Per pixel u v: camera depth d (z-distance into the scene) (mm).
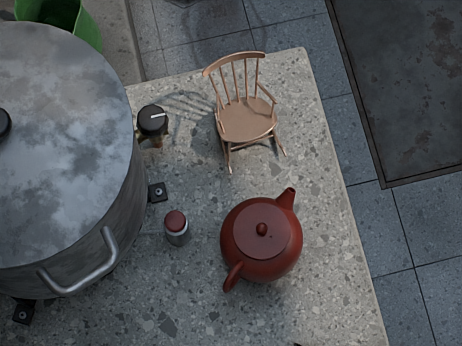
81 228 867
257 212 1063
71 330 1110
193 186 1161
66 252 884
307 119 1185
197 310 1116
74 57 913
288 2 2190
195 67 2144
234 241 1067
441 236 2021
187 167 1168
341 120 2102
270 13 2182
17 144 873
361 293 1120
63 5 1405
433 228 2027
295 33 2166
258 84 1116
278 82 1200
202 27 2173
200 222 1148
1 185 864
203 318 1113
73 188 869
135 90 1199
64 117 883
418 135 2090
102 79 908
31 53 908
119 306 1118
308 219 1147
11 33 923
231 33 2168
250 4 2189
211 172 1166
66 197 867
